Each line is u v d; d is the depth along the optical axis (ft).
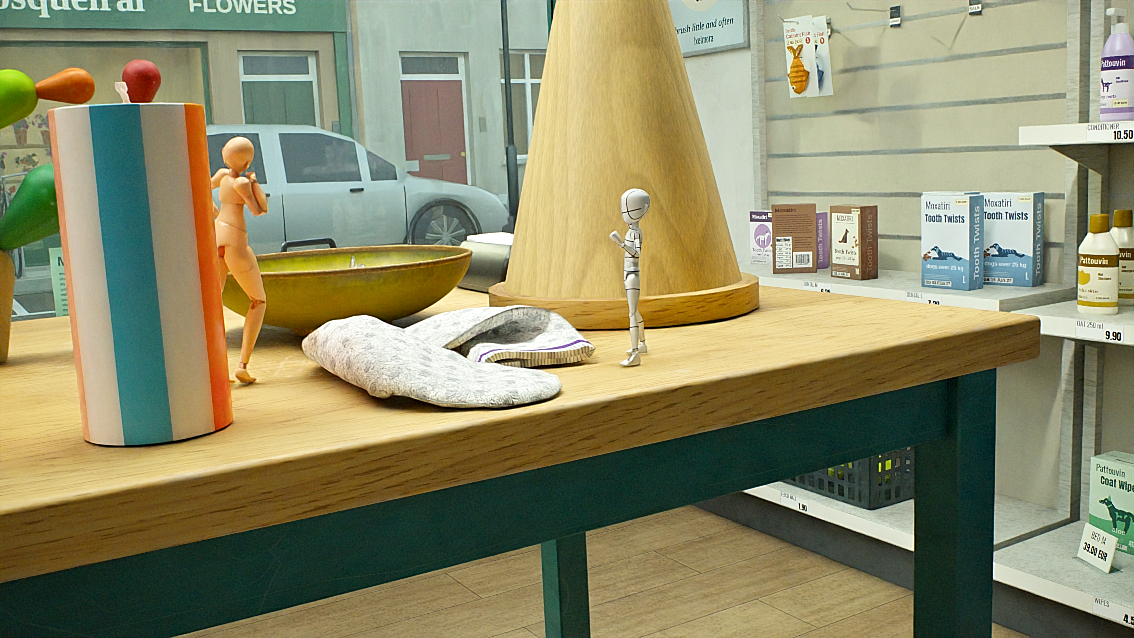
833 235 8.097
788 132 9.246
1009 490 7.749
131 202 1.528
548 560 4.034
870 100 8.431
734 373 1.915
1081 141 6.108
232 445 1.563
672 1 10.410
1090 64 6.762
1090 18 6.842
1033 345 2.357
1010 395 7.651
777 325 2.399
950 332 2.216
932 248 7.262
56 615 1.446
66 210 1.548
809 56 8.531
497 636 6.937
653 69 2.528
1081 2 6.776
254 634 7.123
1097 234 6.247
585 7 2.537
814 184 9.057
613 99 2.502
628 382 1.871
